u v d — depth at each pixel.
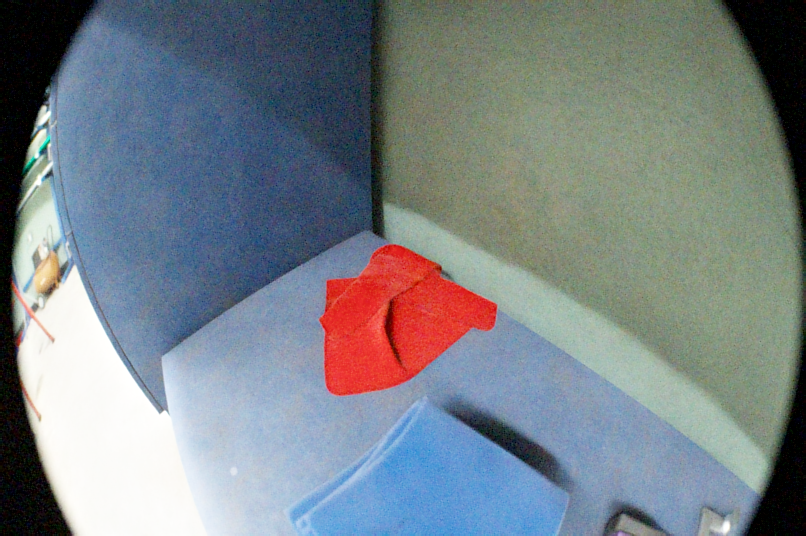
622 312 0.336
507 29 0.291
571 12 0.209
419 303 0.445
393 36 0.428
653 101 0.187
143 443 0.336
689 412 0.246
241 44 0.250
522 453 0.267
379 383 0.337
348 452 0.269
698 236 0.196
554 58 0.268
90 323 0.526
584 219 0.341
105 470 0.206
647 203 0.253
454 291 0.466
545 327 0.463
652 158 0.224
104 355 0.456
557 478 0.236
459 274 0.571
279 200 0.432
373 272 0.476
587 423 0.283
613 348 0.365
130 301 0.243
